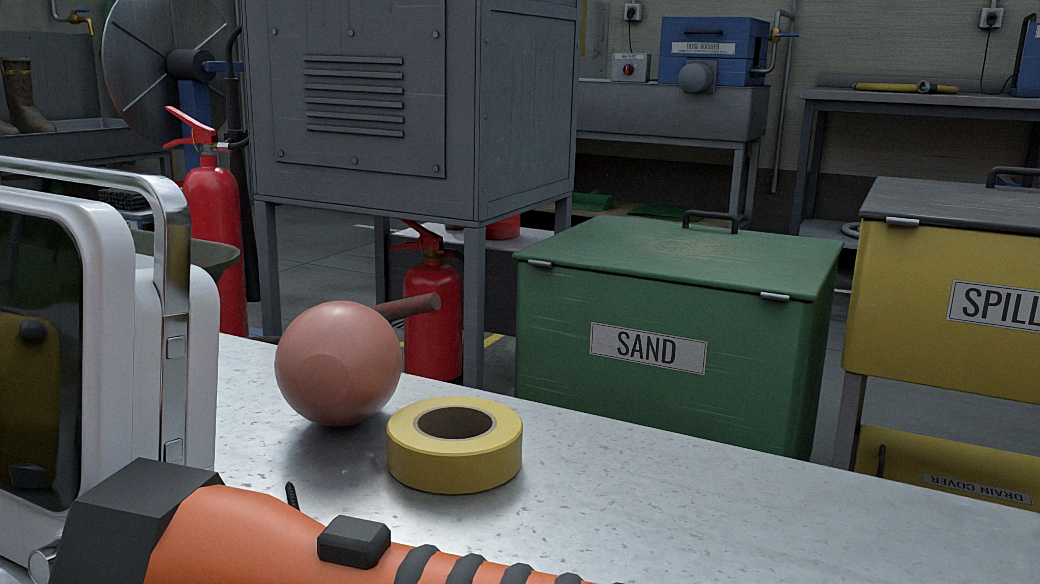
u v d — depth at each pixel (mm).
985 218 1354
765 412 1564
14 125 3650
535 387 1776
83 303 246
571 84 2068
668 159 4686
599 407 1719
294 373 363
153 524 228
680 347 1607
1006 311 1343
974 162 4023
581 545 304
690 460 371
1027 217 1374
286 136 1891
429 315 2088
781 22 4253
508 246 2341
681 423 1646
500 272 2314
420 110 1719
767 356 1536
